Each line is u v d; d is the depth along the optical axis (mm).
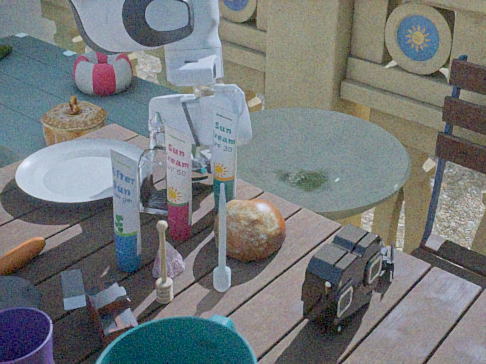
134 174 846
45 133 1605
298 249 966
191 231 993
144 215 1024
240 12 1822
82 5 1044
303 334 813
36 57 2158
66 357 761
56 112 1619
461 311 866
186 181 934
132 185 852
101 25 1015
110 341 747
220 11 1864
